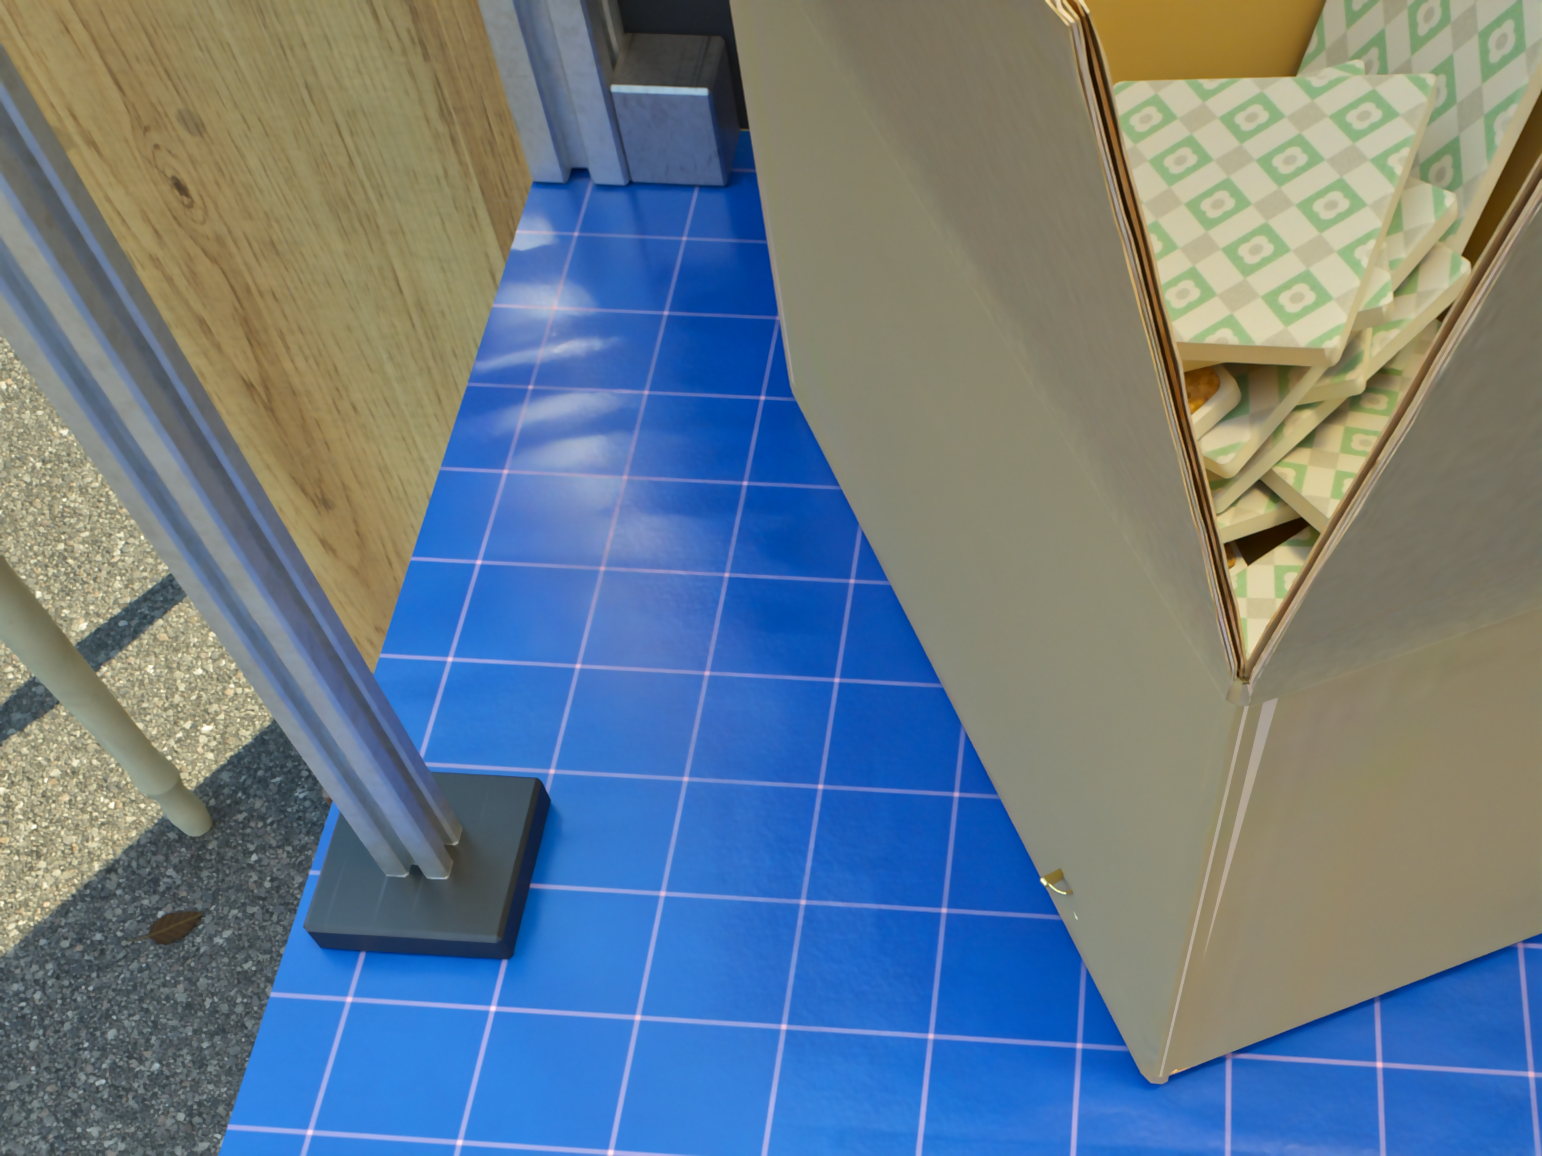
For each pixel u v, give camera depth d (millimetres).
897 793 437
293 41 657
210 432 287
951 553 382
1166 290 396
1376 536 205
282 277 767
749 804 436
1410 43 424
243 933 1286
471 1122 393
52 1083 1226
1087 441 263
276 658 335
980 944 415
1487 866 349
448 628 465
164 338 270
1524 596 252
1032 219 207
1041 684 348
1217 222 399
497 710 451
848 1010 406
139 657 1418
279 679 339
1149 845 316
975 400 318
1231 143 407
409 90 674
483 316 780
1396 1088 395
